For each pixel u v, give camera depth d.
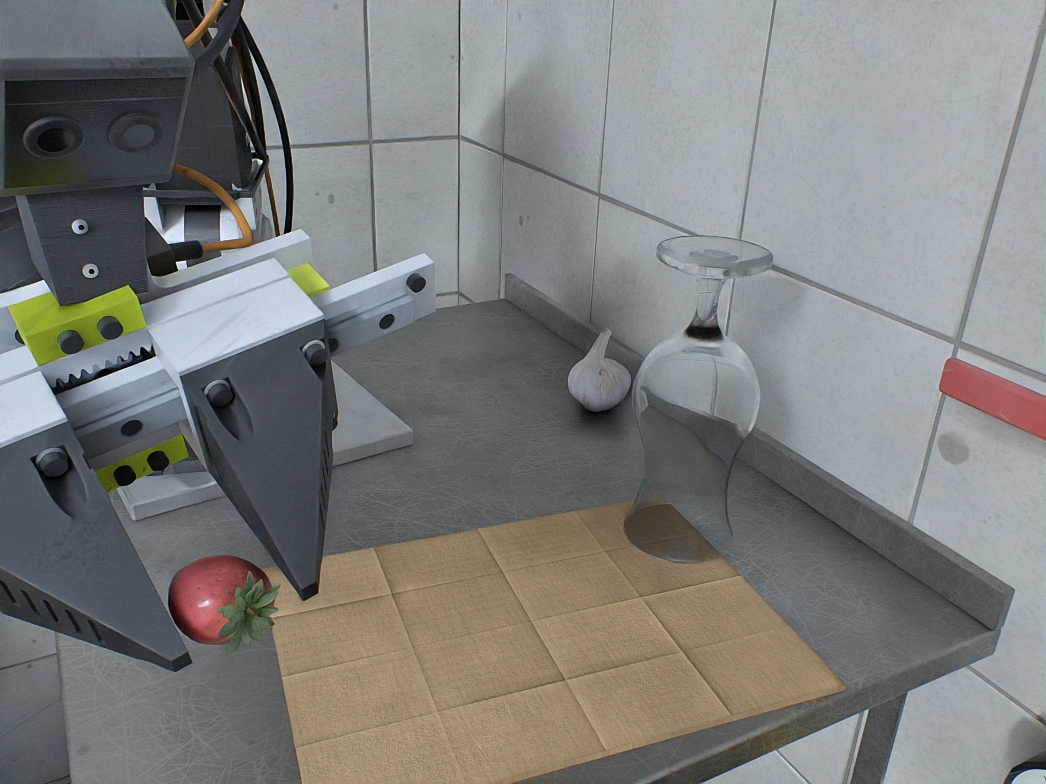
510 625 0.554
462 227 1.185
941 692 0.627
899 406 0.614
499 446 0.762
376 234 1.146
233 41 0.622
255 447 0.234
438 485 0.704
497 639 0.542
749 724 0.495
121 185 0.234
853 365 0.643
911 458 0.613
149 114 0.217
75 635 0.218
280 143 1.047
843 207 0.626
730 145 0.713
